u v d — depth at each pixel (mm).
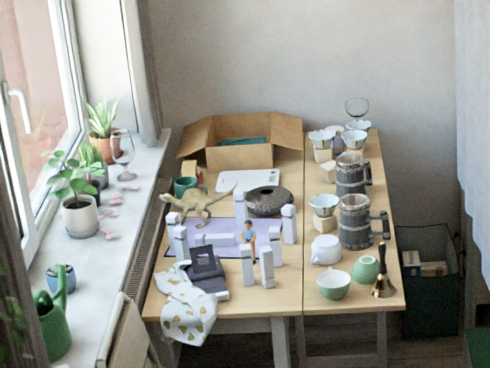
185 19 3750
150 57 3512
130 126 3700
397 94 3843
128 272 3060
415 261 3981
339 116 3897
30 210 2830
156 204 3483
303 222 3238
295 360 3755
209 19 3746
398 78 3813
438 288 3695
